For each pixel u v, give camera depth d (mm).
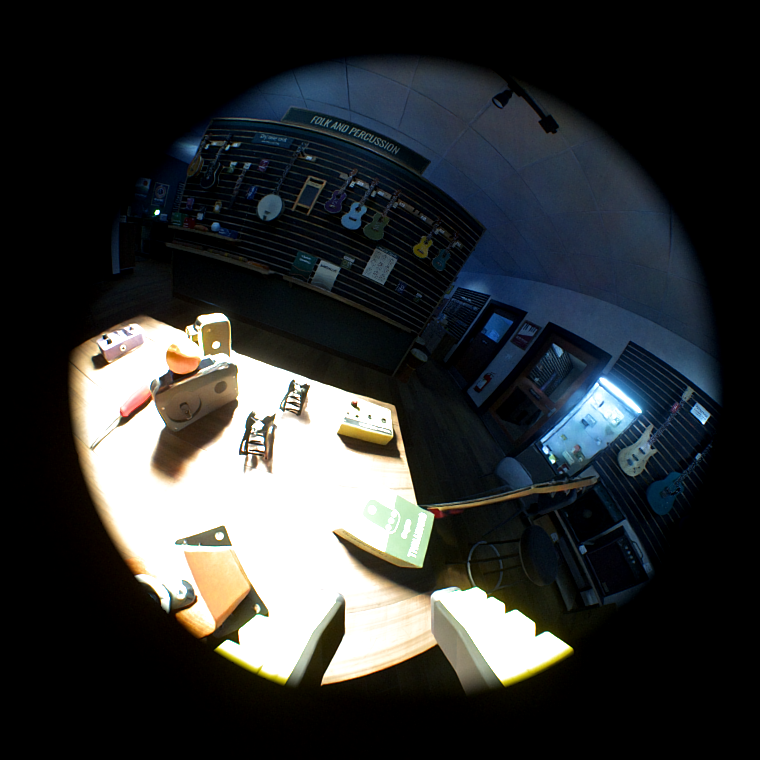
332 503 223
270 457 224
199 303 1139
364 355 2098
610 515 476
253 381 315
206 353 229
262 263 1180
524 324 2439
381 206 1114
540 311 2172
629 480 544
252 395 289
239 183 554
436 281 1657
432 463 1395
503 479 934
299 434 294
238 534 107
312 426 327
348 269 1457
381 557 169
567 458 1277
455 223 1278
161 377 104
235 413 236
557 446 1449
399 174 907
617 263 606
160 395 96
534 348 2169
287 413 314
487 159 668
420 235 1333
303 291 1492
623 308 899
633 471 517
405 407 1914
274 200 781
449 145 680
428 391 2576
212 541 77
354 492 260
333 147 621
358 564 156
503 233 1727
